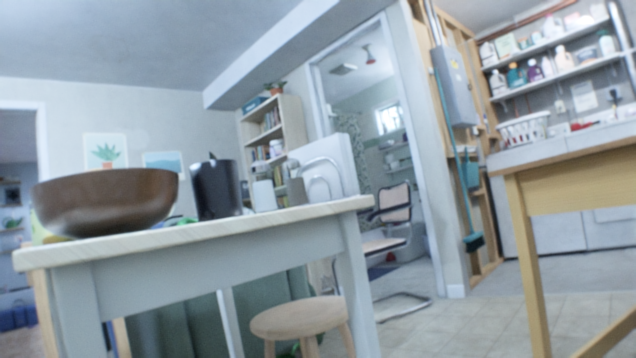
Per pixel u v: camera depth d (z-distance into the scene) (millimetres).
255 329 898
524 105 3340
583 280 1851
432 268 3292
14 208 4344
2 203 4173
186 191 3457
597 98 2844
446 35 2944
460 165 2545
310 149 730
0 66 2286
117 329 1086
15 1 1748
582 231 2378
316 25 2554
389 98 4544
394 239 2364
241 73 3196
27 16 1891
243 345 1381
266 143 3528
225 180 507
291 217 531
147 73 3066
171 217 3114
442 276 2283
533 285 846
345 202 625
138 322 1346
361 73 4243
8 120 3170
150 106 3343
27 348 2651
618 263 1943
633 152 602
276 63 3061
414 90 2366
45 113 2620
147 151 3242
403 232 3818
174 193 461
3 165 4334
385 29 2480
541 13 3125
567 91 3029
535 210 838
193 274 454
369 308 670
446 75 2458
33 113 2625
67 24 2083
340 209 612
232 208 508
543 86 3188
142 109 3278
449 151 2413
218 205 497
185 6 2272
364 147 4891
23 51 2204
